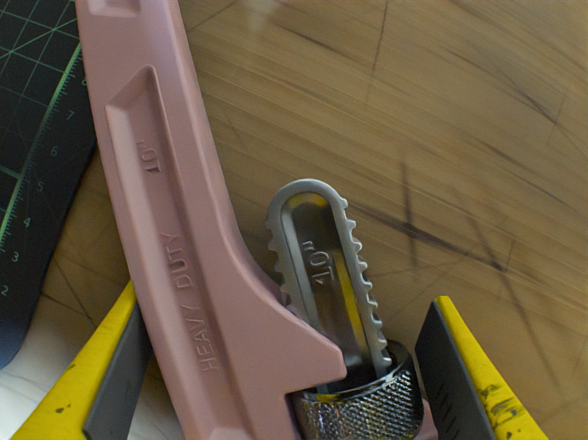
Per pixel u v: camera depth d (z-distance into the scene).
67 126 0.101
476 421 0.068
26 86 0.100
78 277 0.104
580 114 0.115
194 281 0.087
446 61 0.112
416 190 0.111
